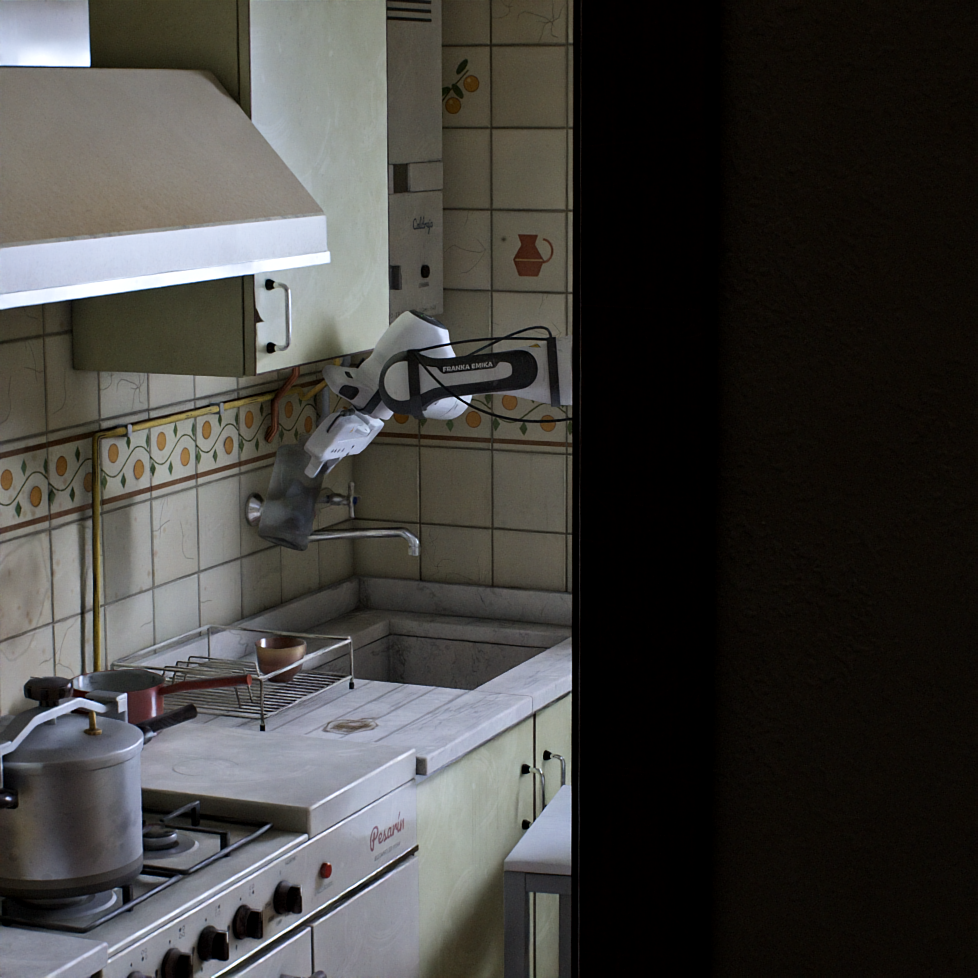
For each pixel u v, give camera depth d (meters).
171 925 3.094
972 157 1.143
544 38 4.523
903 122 1.153
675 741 1.229
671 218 1.191
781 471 1.201
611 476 1.223
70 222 3.068
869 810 1.209
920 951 1.209
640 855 1.246
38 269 2.980
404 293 4.446
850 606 1.197
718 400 1.209
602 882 1.259
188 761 3.663
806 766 1.218
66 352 3.869
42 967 2.845
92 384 3.942
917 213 1.157
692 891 1.238
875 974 1.220
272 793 3.494
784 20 1.169
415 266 4.481
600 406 1.222
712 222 1.189
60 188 3.108
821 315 1.182
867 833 1.211
